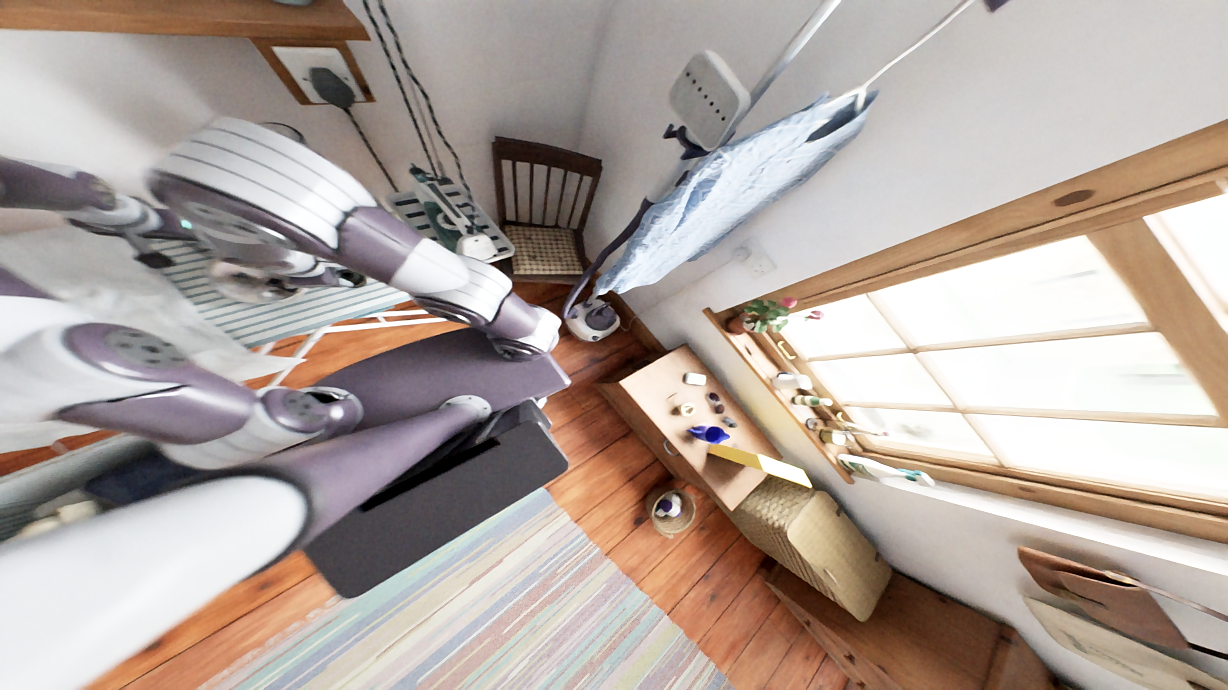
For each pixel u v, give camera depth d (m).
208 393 0.286
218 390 0.294
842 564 1.170
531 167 0.950
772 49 0.535
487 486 0.272
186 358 0.278
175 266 0.528
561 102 0.880
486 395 0.543
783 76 0.548
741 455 1.054
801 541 1.137
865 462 1.076
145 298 0.502
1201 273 0.455
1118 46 0.329
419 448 0.213
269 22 0.391
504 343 0.447
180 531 0.071
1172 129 0.336
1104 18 0.325
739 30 0.551
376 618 1.093
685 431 1.201
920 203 0.525
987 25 0.375
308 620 1.035
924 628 1.142
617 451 1.573
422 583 1.162
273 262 0.360
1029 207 0.493
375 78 0.612
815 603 1.390
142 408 0.251
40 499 0.630
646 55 0.702
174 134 0.550
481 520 0.264
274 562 0.099
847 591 1.152
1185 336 0.471
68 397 0.219
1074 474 0.724
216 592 0.078
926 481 0.927
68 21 0.324
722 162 0.342
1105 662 0.782
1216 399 0.489
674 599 1.489
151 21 0.349
